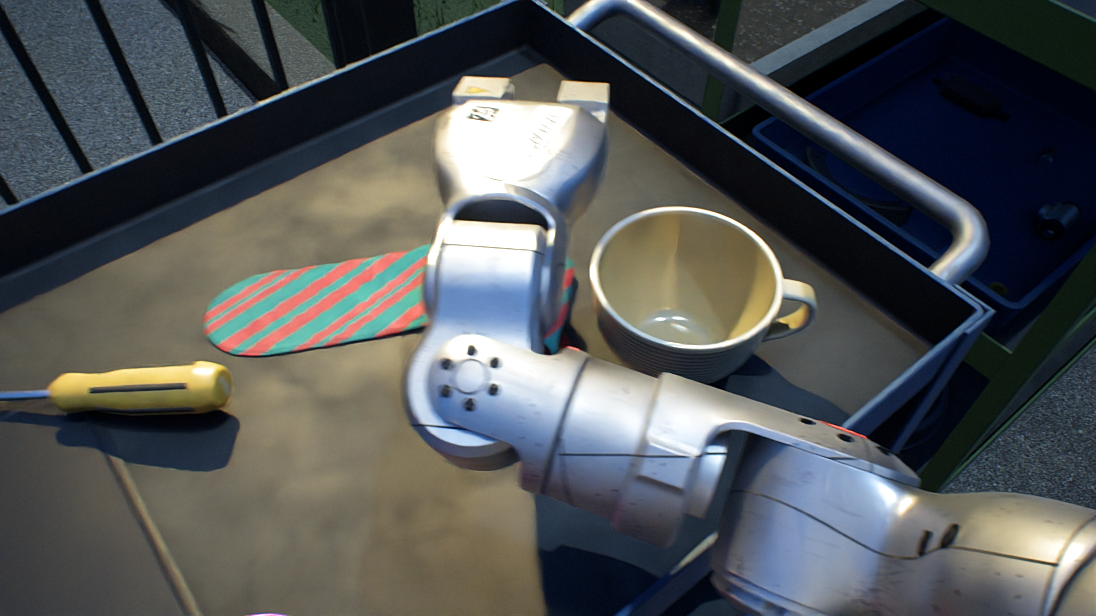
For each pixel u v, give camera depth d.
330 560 0.449
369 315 0.553
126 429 0.499
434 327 0.324
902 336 0.550
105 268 0.580
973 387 1.346
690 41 0.678
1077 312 0.801
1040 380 1.356
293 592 0.438
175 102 2.001
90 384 0.485
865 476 0.274
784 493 0.283
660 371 0.467
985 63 1.278
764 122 1.103
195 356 0.533
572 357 0.319
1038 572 0.201
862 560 0.270
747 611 0.287
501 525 0.463
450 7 2.089
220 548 0.453
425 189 0.634
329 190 0.633
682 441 0.294
